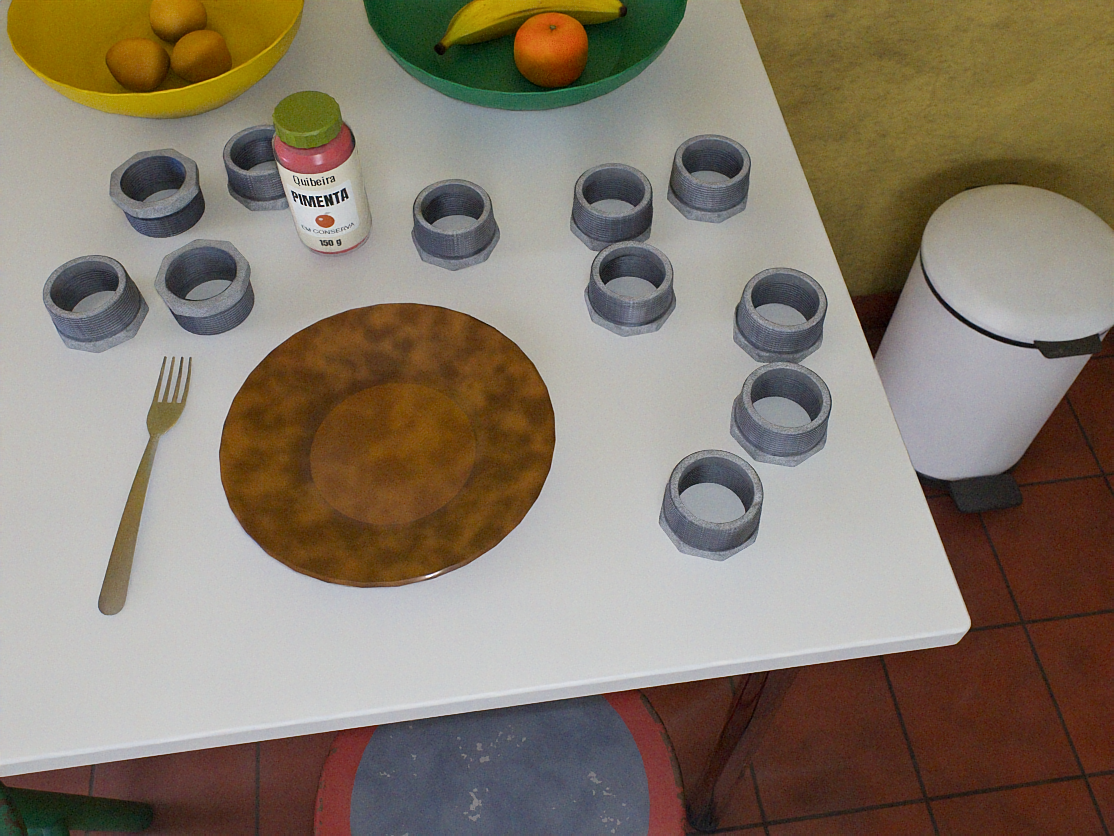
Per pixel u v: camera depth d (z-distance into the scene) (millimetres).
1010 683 1374
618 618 648
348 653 636
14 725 613
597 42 938
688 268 801
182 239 818
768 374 711
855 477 702
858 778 1309
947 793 1299
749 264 803
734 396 737
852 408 732
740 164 824
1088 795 1298
